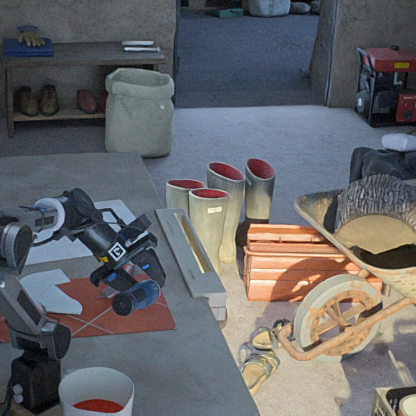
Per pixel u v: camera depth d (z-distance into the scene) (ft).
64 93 18.078
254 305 12.296
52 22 17.413
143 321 6.537
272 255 12.117
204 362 6.148
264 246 12.367
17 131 17.377
